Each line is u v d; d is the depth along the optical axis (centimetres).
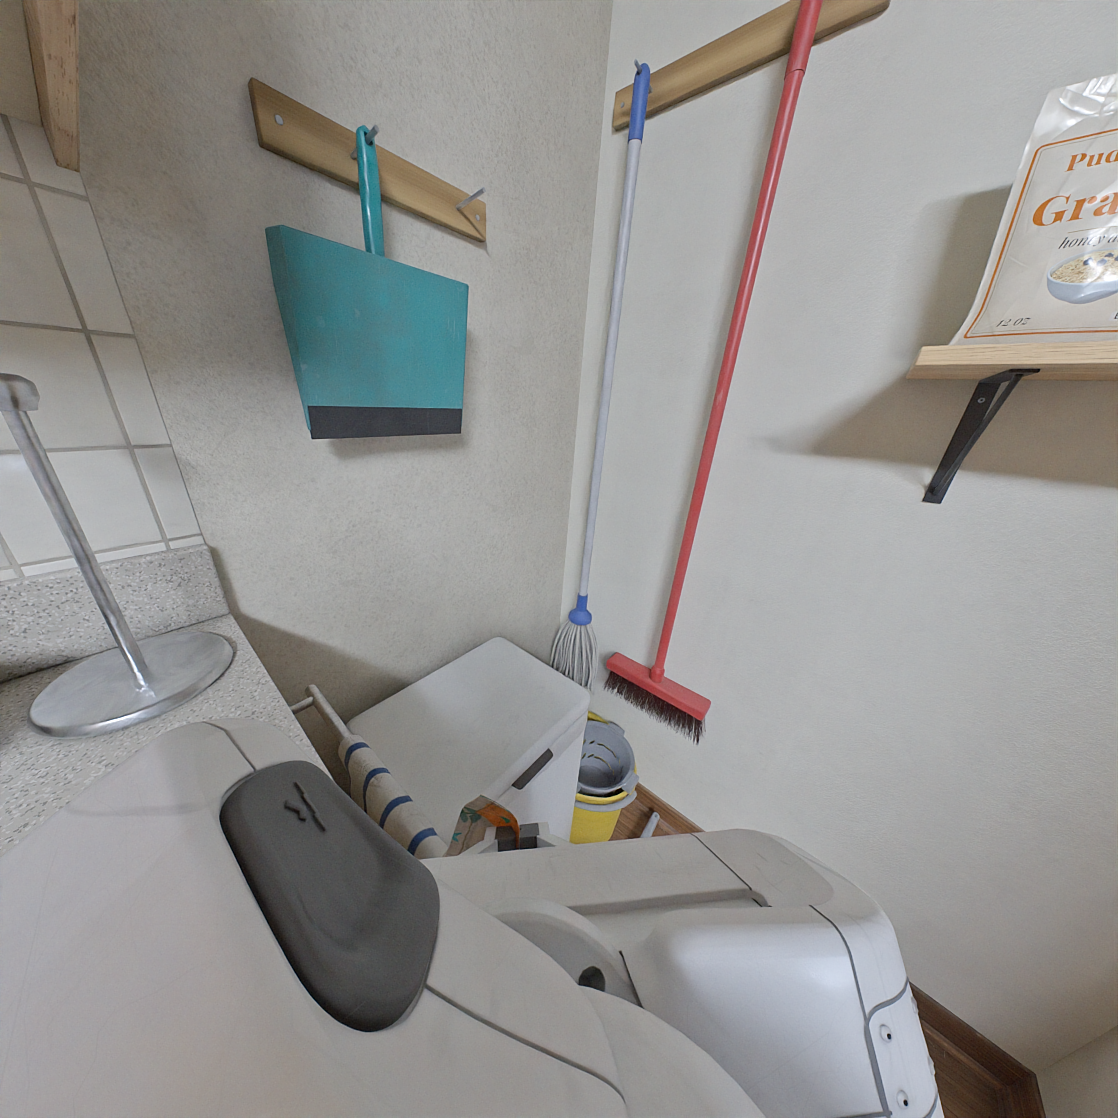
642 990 7.7
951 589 59.3
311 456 53.3
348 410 49.5
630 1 66.5
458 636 87.8
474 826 19.8
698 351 74.3
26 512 36.1
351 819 5.2
